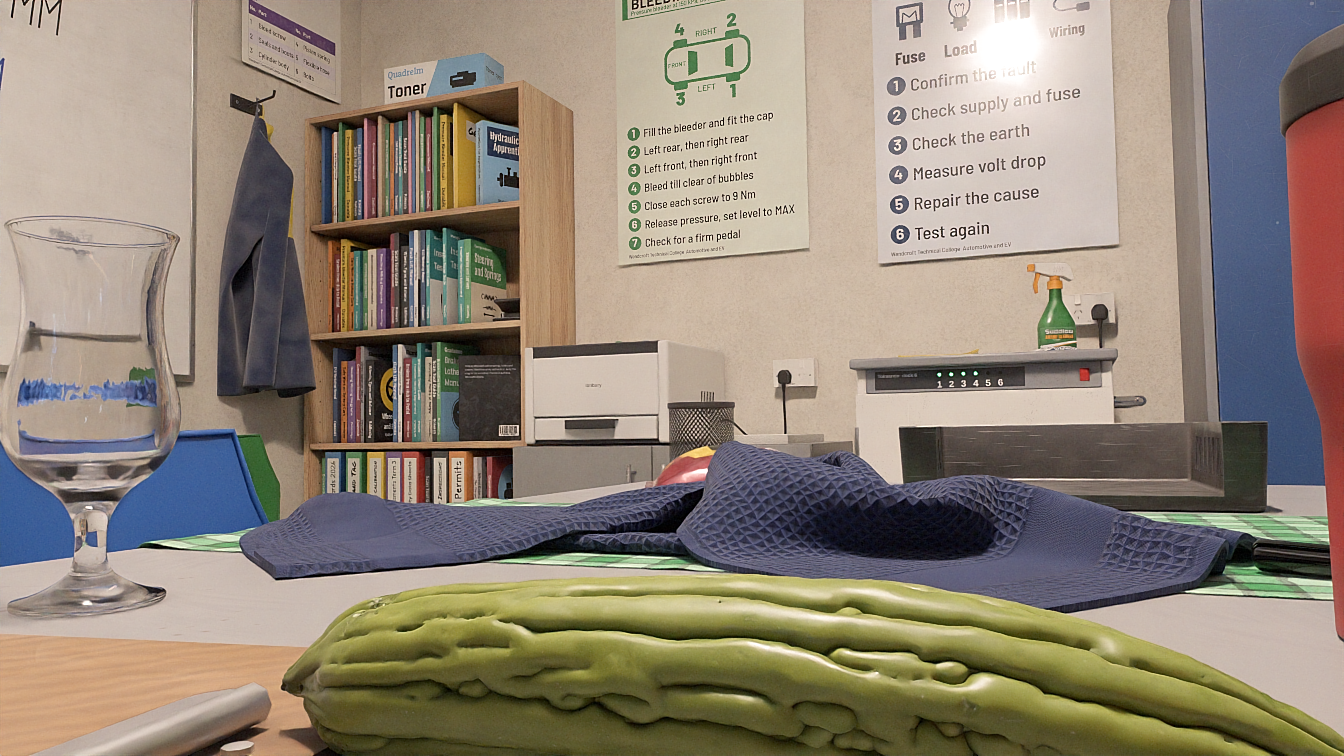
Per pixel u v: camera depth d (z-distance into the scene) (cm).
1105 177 243.3
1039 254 249.8
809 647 15.4
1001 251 252.1
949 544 45.1
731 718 15.2
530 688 16.7
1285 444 188.6
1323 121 27.7
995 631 15.1
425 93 301.9
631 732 15.9
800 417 272.5
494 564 47.8
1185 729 13.8
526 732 16.7
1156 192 239.9
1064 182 246.9
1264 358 190.6
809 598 15.9
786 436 231.6
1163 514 68.1
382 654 18.1
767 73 279.3
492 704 17.0
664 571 44.5
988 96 255.1
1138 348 240.0
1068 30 248.2
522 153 276.6
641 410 241.6
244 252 275.0
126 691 23.7
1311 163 28.2
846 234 269.6
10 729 20.8
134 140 253.9
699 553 45.7
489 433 288.7
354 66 335.8
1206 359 194.4
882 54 266.6
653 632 16.3
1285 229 190.2
